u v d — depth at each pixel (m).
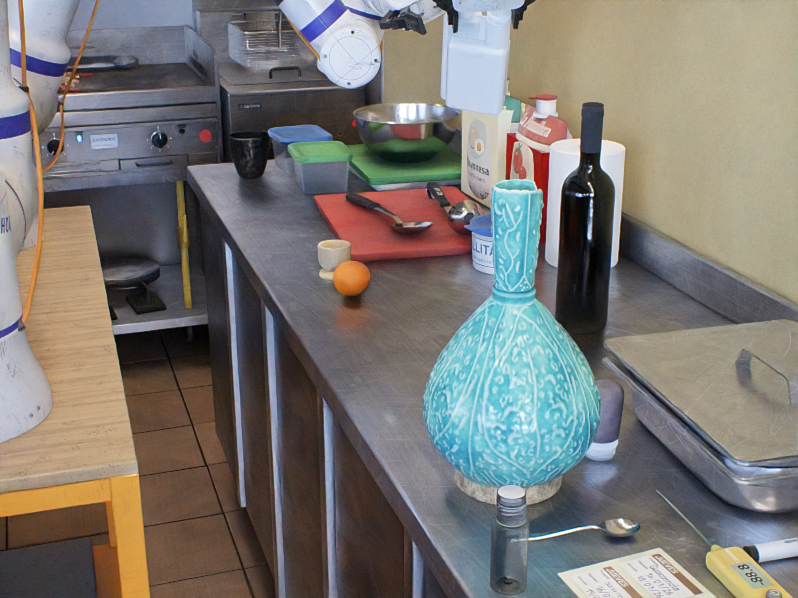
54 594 2.046
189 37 3.621
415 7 1.800
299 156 2.314
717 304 1.698
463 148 2.329
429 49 2.848
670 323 1.664
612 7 1.952
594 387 1.162
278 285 1.827
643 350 1.356
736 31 1.623
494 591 1.038
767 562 1.080
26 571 2.115
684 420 1.222
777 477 1.108
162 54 3.725
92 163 3.228
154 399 3.400
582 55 2.076
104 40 3.653
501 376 1.114
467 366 1.134
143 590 1.255
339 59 1.838
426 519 1.155
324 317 1.692
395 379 1.480
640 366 1.303
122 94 3.165
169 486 2.909
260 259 1.953
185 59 3.754
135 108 3.194
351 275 1.741
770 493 1.141
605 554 1.094
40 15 1.946
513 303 1.138
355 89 3.346
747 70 1.608
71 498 1.194
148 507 2.812
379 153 2.477
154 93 3.192
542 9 2.212
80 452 1.218
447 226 2.084
